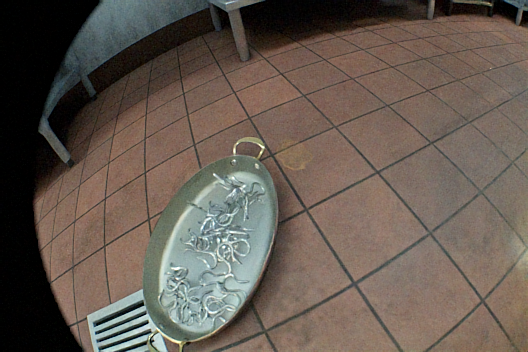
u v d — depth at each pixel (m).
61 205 0.504
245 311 0.349
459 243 0.386
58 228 0.452
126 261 0.399
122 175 0.542
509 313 0.299
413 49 0.801
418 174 0.475
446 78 0.679
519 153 0.491
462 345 0.287
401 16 1.058
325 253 0.399
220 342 0.319
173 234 0.428
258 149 0.542
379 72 0.699
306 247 0.407
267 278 0.380
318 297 0.358
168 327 0.313
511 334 0.277
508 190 0.435
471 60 0.766
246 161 0.483
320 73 0.710
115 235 0.435
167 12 0.910
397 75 0.687
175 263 0.396
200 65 0.855
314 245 0.408
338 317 0.339
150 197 0.490
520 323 0.283
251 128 0.585
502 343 0.272
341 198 0.456
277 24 1.043
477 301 0.324
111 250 0.413
